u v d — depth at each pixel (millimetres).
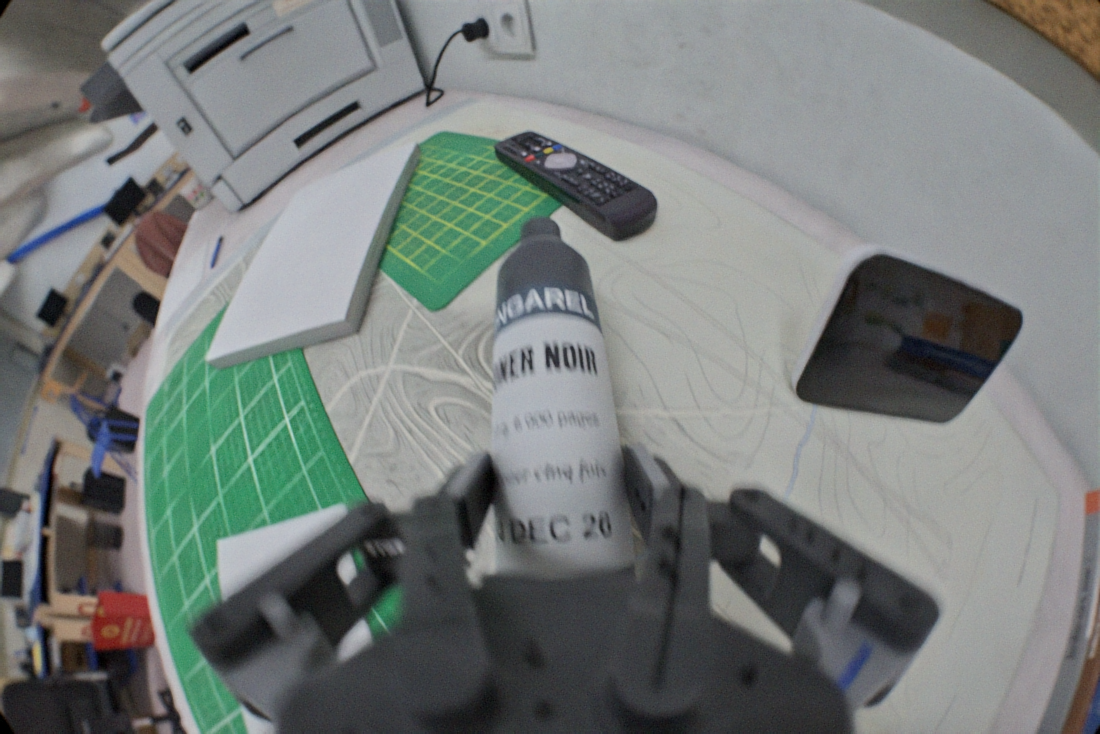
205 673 100
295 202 336
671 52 234
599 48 284
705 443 157
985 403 125
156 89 184
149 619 705
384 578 72
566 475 106
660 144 303
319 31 321
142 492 182
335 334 219
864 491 128
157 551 147
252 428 196
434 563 50
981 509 96
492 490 123
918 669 69
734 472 148
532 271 152
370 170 326
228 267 342
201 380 235
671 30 214
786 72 174
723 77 220
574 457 110
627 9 222
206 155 321
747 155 264
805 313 184
